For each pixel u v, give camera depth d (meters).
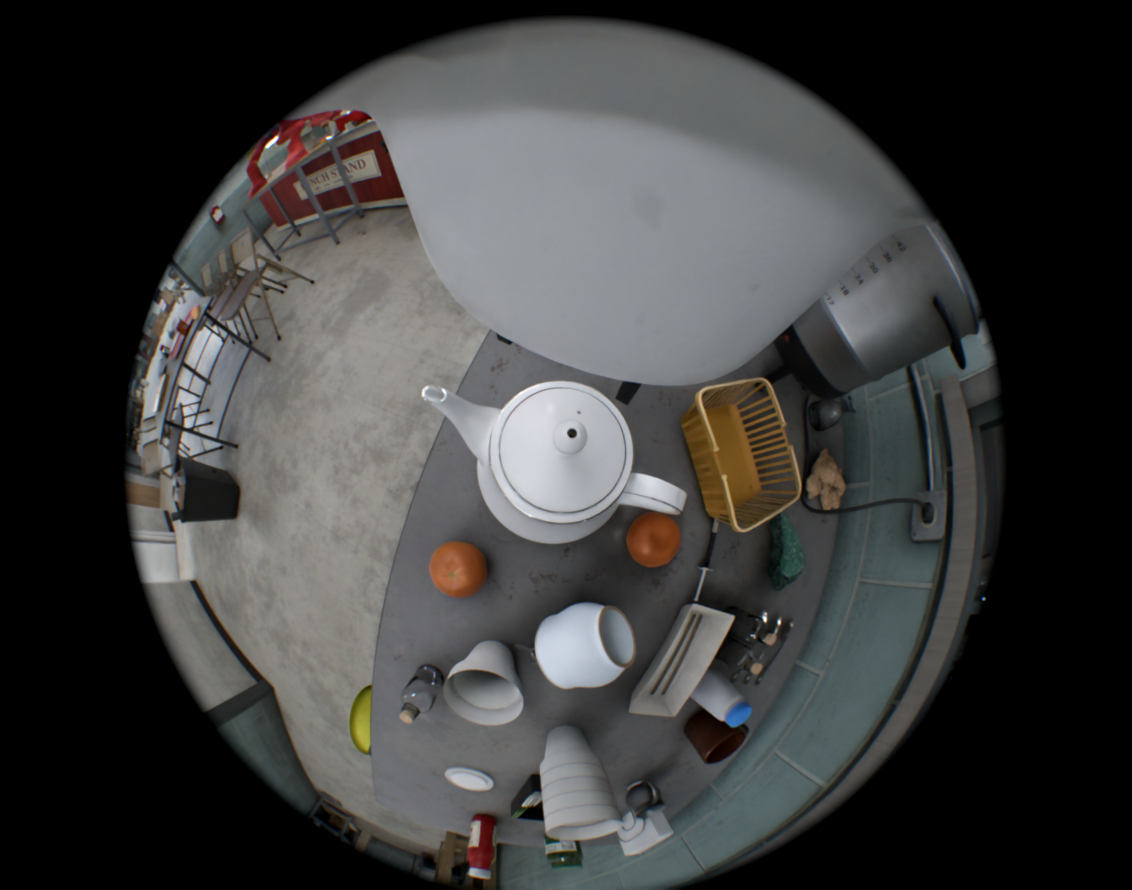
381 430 1.010
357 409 1.007
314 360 1.006
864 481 0.343
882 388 0.308
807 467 0.371
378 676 0.249
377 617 0.879
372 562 0.920
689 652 0.306
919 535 0.152
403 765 0.207
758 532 0.347
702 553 0.331
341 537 0.913
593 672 0.198
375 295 1.101
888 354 0.147
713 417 0.361
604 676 0.200
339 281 1.091
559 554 0.311
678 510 0.195
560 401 0.182
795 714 0.238
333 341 1.035
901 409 0.251
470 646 0.279
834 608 0.311
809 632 0.343
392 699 0.243
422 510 0.300
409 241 1.183
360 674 0.799
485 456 0.226
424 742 0.232
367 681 0.798
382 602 0.896
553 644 0.221
